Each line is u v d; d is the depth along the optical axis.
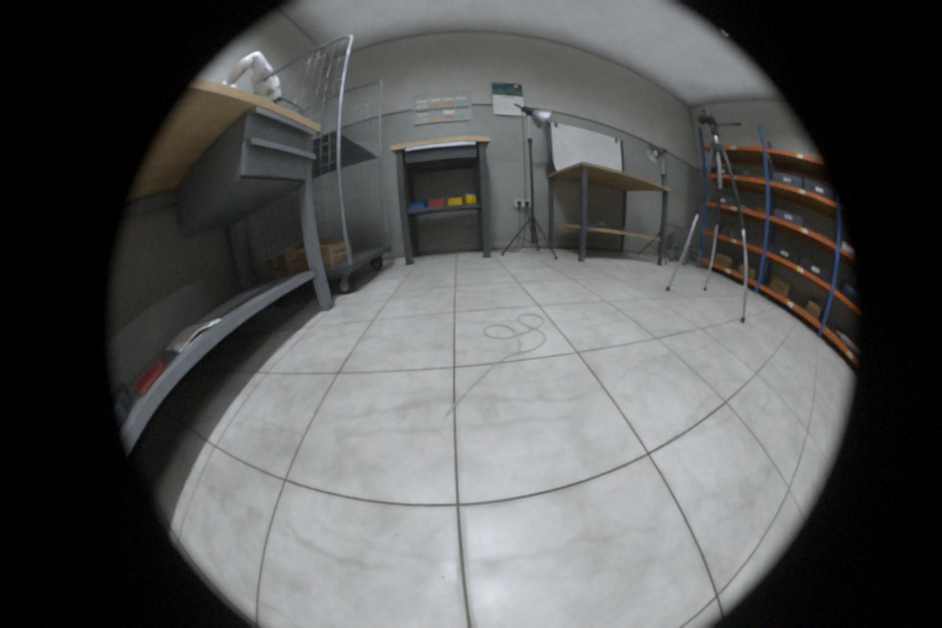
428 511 0.207
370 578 0.108
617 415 0.323
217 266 0.538
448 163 1.356
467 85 1.220
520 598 0.100
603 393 0.376
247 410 0.300
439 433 0.325
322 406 0.360
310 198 0.639
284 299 1.145
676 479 0.182
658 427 0.277
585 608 0.069
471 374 0.458
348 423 0.331
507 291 0.914
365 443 0.297
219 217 0.367
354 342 0.591
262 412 0.310
